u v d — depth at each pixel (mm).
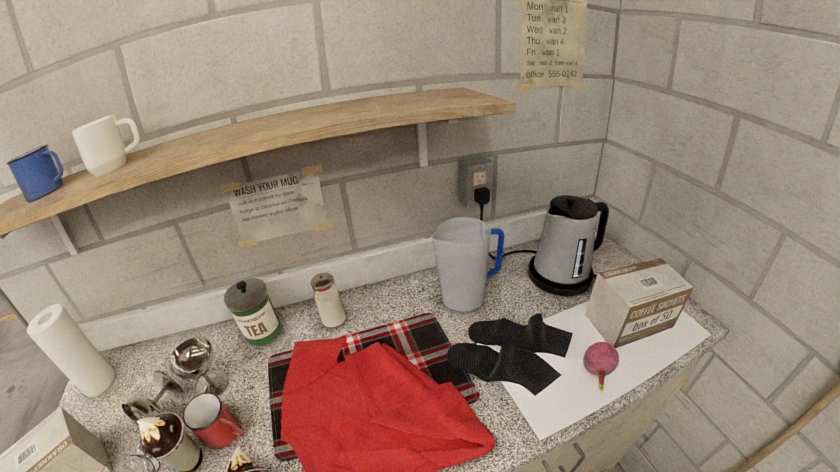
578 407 594
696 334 704
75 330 544
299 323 813
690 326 727
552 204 820
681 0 587
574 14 733
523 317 806
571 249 799
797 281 520
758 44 469
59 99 424
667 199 831
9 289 524
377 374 679
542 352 705
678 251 835
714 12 528
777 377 579
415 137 783
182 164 432
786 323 553
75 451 375
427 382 655
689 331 715
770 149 524
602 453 893
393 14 614
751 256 624
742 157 594
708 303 764
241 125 578
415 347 742
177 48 491
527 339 737
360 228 857
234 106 597
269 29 545
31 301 567
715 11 525
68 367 520
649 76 763
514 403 618
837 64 343
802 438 507
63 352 505
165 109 539
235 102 593
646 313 655
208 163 448
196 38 497
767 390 605
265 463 516
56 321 491
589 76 854
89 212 559
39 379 1486
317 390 648
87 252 594
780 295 563
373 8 593
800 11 365
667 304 661
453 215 941
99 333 679
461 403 613
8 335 1781
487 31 698
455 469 517
